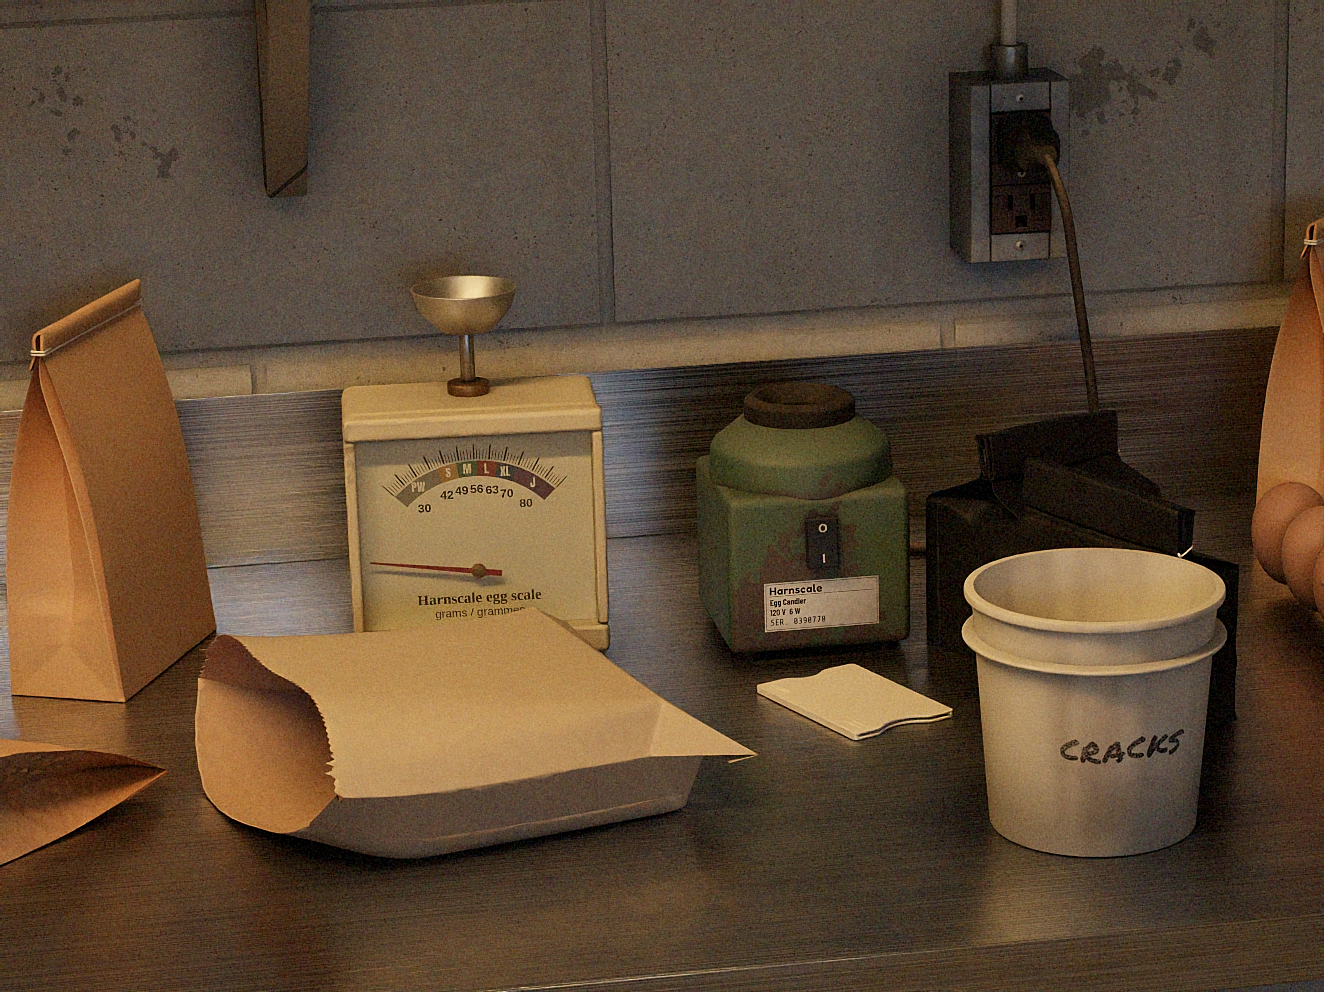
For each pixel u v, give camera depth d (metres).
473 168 1.927
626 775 1.540
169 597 1.790
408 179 1.923
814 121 1.953
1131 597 1.564
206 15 1.881
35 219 1.894
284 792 1.605
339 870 1.511
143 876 1.510
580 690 1.558
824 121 1.954
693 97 1.937
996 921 1.436
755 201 1.959
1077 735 1.482
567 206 1.942
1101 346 2.013
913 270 1.986
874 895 1.467
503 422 1.739
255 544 1.959
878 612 1.771
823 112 1.952
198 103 1.892
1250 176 2.005
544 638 1.633
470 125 1.920
